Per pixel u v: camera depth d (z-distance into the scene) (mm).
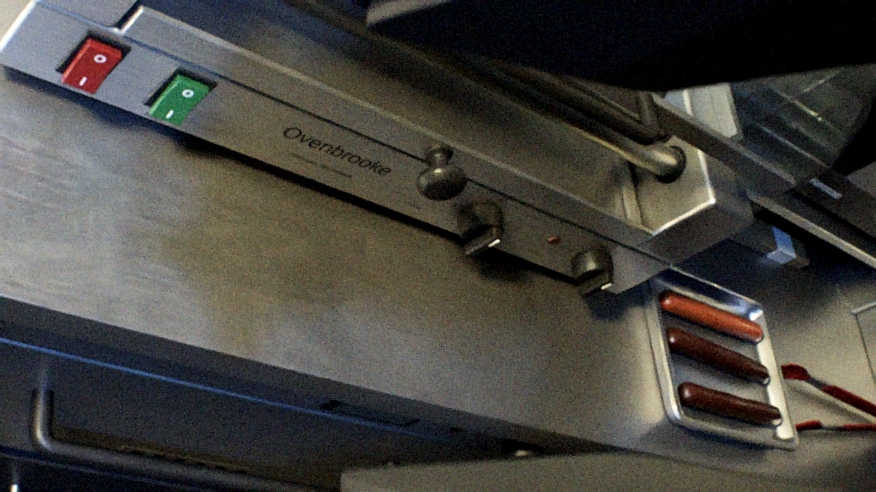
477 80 753
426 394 782
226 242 715
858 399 1234
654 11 65
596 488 72
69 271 622
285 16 713
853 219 1181
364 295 782
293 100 683
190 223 700
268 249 738
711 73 81
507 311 887
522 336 886
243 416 814
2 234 601
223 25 668
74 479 916
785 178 830
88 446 745
